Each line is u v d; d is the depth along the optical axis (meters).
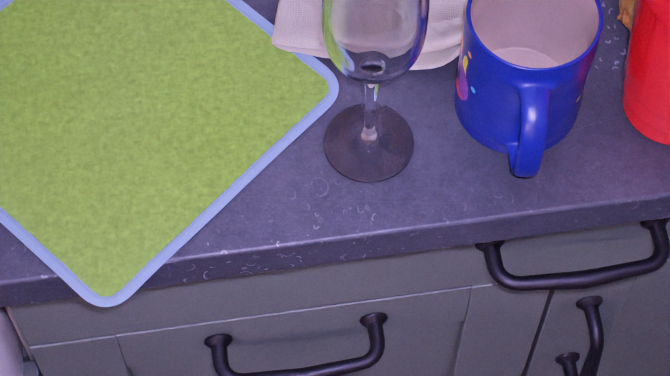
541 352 1.243
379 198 0.917
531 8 0.922
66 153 0.929
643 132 0.934
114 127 0.938
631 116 0.934
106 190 0.917
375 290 1.075
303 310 1.089
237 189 0.918
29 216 0.908
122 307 1.034
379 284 1.067
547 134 0.911
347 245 0.912
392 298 1.094
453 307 1.127
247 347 1.135
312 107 0.946
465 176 0.925
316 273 1.033
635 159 0.931
